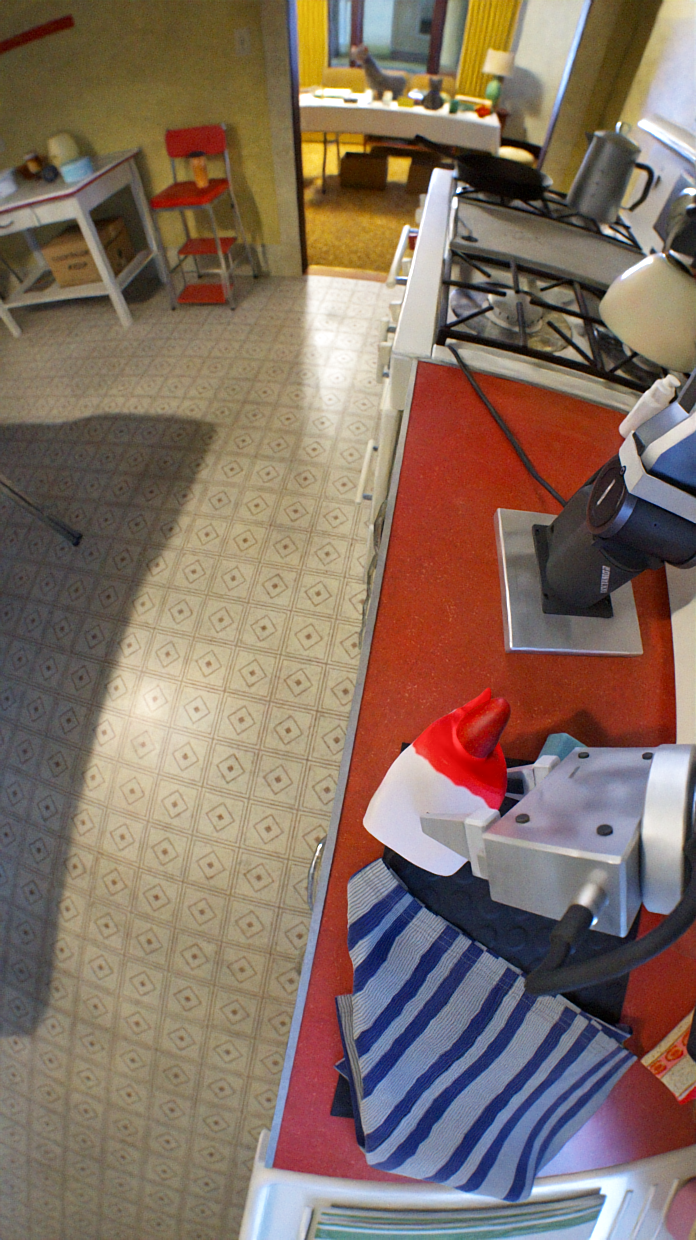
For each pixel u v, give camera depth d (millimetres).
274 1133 208
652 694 349
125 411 1612
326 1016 252
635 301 439
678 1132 192
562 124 1027
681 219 363
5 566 1343
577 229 662
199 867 1053
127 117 1138
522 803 164
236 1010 909
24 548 1372
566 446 446
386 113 1854
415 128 1928
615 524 239
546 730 336
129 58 878
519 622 351
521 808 160
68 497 1453
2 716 1157
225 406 1620
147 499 1453
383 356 588
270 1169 195
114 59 869
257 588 1346
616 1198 171
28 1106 691
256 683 1243
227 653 1270
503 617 366
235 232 1781
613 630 352
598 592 318
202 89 1056
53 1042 802
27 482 1478
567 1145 200
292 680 1251
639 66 642
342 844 302
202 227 1751
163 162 1382
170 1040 855
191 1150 710
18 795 1076
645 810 118
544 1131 202
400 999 242
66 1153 640
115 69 912
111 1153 668
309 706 1226
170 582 1343
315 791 1144
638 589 386
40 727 1156
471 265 550
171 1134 727
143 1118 739
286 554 1391
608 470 256
